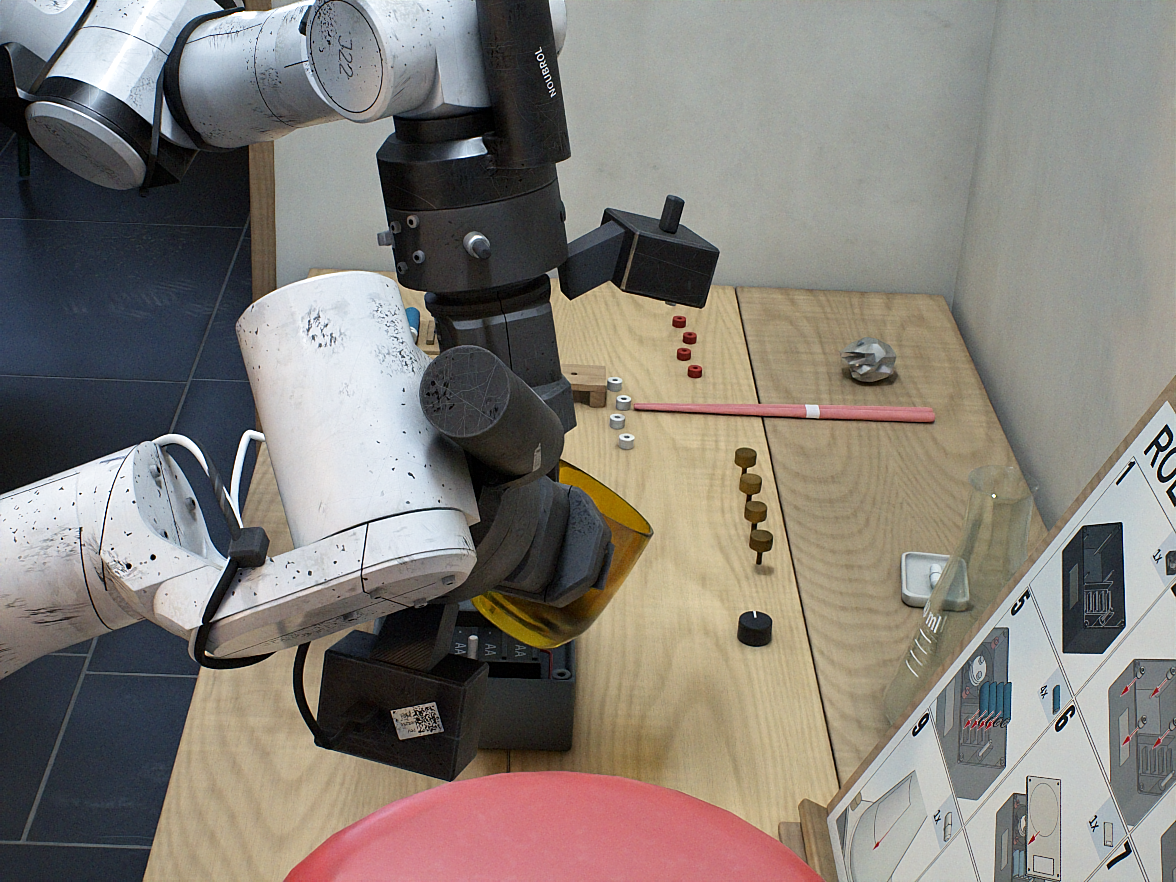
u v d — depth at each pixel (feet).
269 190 5.774
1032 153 5.126
